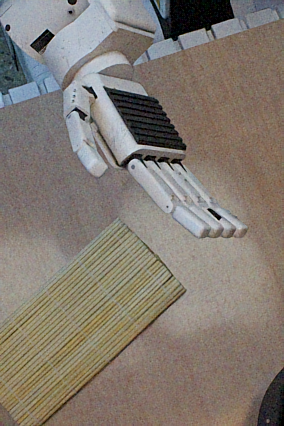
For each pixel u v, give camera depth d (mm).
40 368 1073
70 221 1133
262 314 1104
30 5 811
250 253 1125
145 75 1192
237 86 1190
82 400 1070
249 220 1138
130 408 1069
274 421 995
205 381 1079
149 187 742
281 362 1087
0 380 1064
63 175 1150
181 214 726
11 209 1136
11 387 1063
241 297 1109
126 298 1099
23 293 1106
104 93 770
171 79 1191
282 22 1218
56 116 1173
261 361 1087
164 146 781
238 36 1211
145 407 1069
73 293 1098
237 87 1189
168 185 756
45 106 1177
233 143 1167
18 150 1159
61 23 810
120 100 771
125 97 784
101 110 765
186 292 1110
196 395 1074
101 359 1075
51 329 1085
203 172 1155
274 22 1218
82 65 794
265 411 998
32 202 1139
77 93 741
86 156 669
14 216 1133
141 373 1081
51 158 1156
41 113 1174
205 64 1198
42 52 828
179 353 1088
